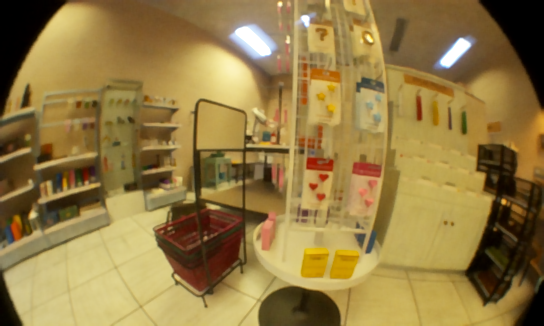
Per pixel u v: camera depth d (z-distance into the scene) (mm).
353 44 277
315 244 574
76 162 973
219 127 588
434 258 772
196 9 1372
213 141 576
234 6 1488
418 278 823
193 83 2412
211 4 1334
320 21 264
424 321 463
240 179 4284
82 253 717
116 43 834
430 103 882
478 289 397
